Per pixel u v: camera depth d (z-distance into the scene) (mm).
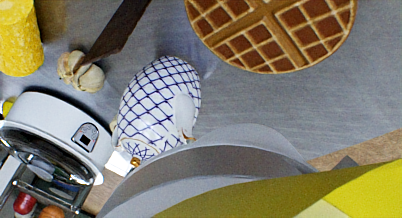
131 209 53
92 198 5823
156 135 401
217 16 331
